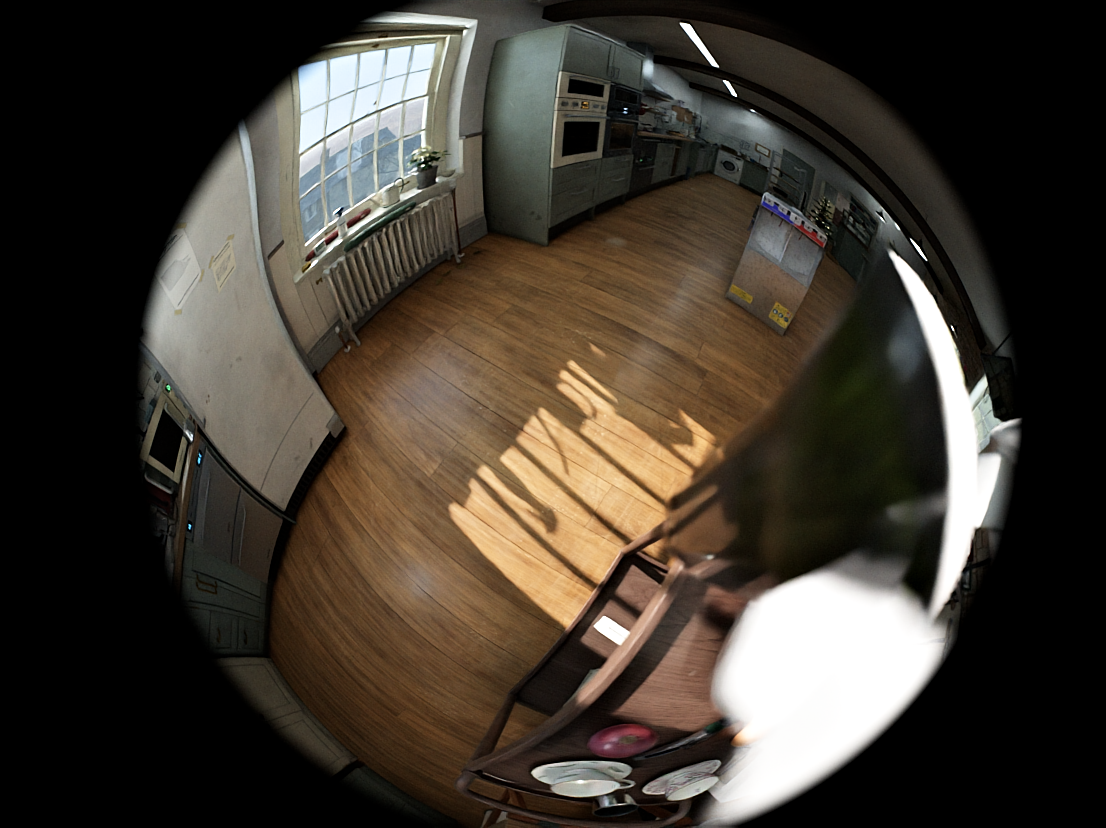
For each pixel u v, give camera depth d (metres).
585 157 1.517
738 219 2.795
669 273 1.828
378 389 1.252
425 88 0.516
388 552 0.895
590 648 0.699
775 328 1.646
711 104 2.895
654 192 2.836
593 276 1.733
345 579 0.783
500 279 1.680
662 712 0.190
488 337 1.436
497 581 0.903
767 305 1.583
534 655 0.765
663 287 1.734
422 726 0.387
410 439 1.142
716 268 1.956
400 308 1.542
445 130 1.081
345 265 1.024
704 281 1.830
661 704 0.200
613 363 1.395
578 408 1.265
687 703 0.195
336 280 1.054
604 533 1.018
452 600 0.844
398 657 0.648
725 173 4.428
